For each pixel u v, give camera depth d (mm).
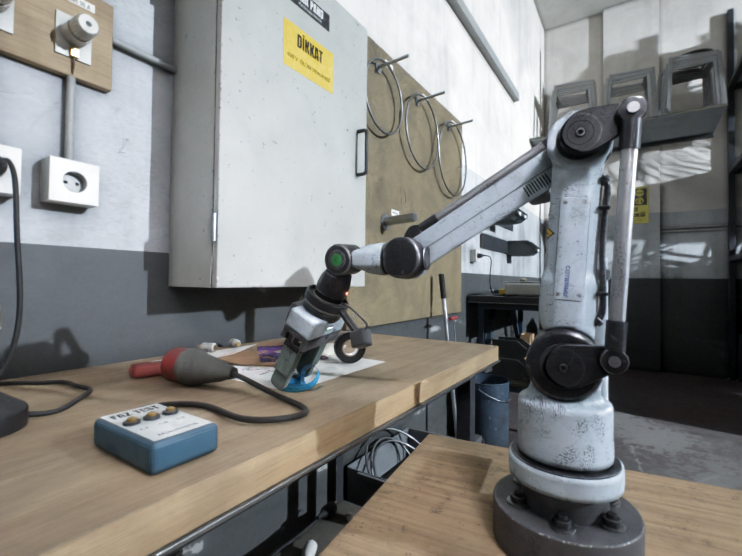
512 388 2523
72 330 791
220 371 619
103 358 837
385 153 1756
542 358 440
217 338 1066
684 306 4183
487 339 2766
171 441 370
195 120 908
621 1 4477
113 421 409
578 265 437
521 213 2892
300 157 1066
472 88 2767
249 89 925
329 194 1167
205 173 882
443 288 2105
